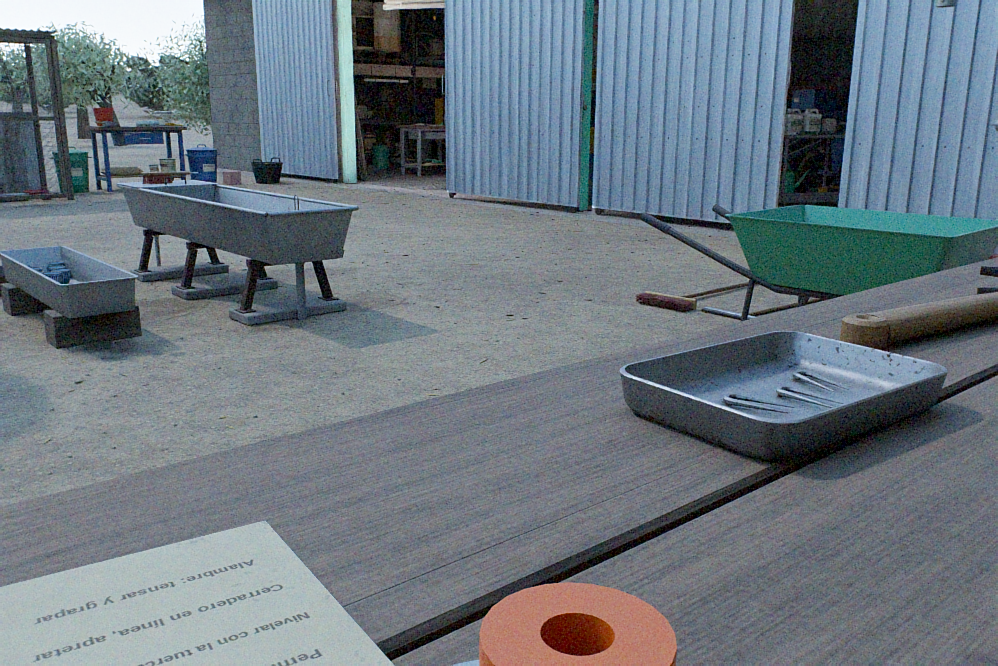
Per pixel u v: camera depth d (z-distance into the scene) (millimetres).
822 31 15070
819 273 3180
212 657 272
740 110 7421
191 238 4726
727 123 7538
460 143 10161
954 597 313
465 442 456
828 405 499
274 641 281
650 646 95
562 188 9048
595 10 15044
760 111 7279
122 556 333
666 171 8113
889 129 6470
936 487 405
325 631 286
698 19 7579
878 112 6536
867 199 6699
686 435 469
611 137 8534
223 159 15592
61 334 3724
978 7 5894
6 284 4368
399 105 18073
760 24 7129
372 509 378
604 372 582
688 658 276
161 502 383
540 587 107
